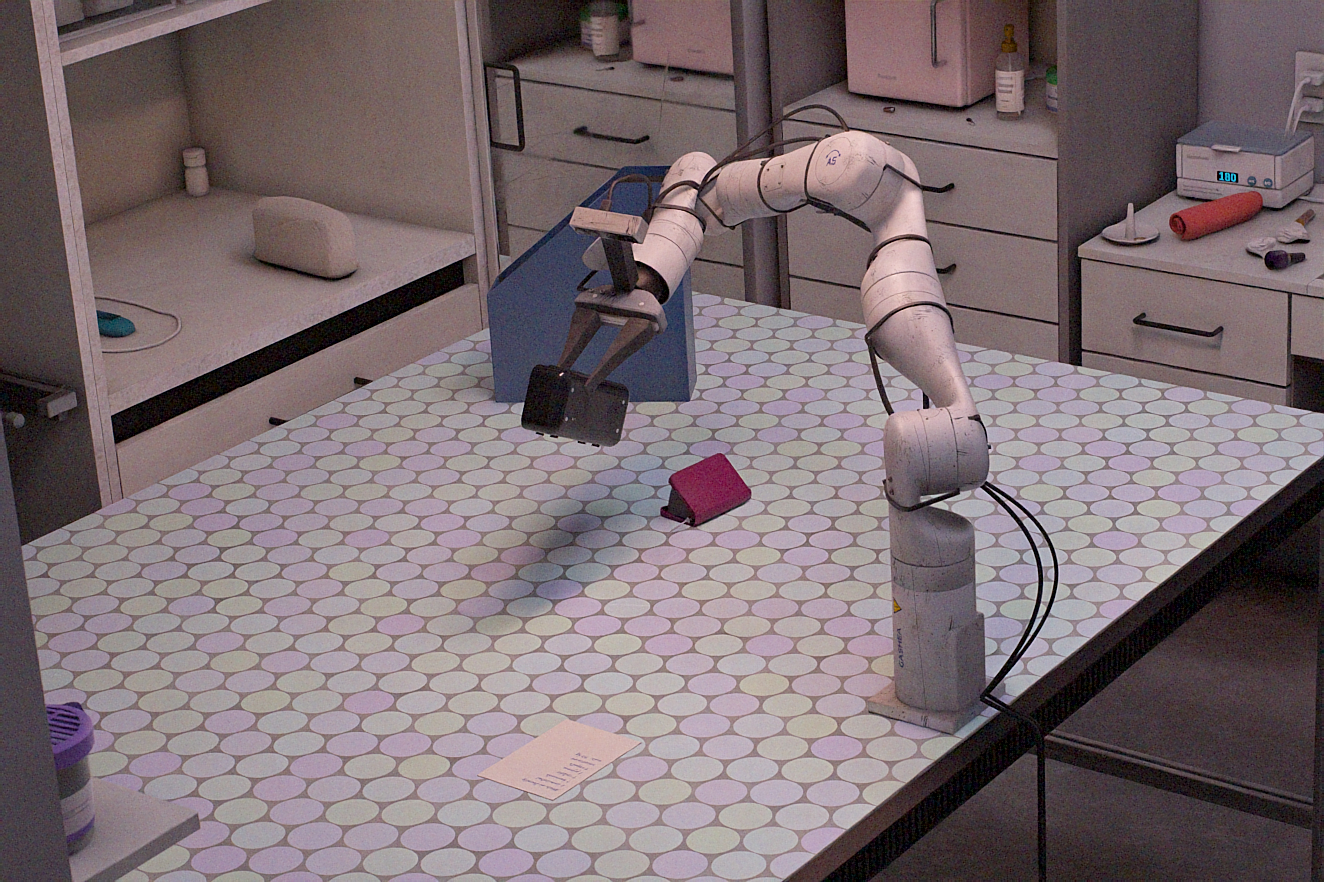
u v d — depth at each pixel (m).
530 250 4.139
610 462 3.930
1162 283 4.788
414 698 3.307
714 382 4.193
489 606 3.525
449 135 4.504
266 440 4.037
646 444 3.985
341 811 3.072
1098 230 4.945
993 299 4.977
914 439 3.101
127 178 4.705
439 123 4.507
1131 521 3.702
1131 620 3.446
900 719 3.222
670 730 3.218
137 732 3.250
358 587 3.585
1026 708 3.249
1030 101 5.076
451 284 4.565
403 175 4.584
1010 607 3.481
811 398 4.125
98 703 3.318
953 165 4.929
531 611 3.508
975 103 5.075
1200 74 5.181
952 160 4.926
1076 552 3.620
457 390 4.193
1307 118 5.088
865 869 2.994
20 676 1.916
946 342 3.206
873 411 4.073
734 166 3.574
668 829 3.018
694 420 4.061
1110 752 4.371
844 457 3.923
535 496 3.830
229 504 3.834
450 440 4.018
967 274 4.988
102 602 3.566
